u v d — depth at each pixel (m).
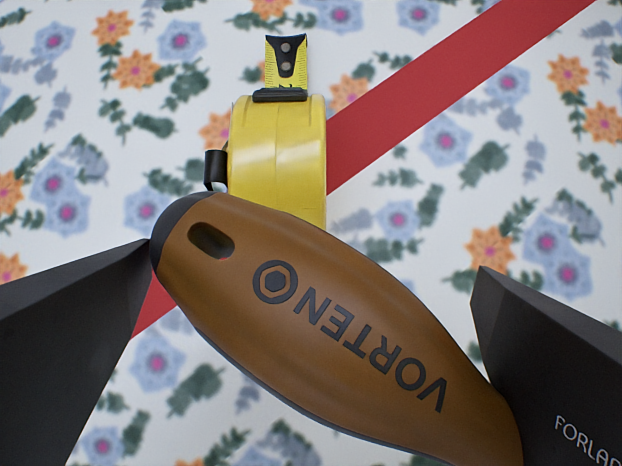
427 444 0.084
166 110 0.184
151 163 0.180
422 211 0.173
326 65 0.185
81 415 0.081
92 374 0.083
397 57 0.184
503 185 0.173
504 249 0.169
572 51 0.182
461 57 0.183
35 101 0.188
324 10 0.189
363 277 0.089
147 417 0.163
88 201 0.179
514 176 0.174
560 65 0.181
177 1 0.193
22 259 0.176
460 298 0.167
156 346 0.168
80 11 0.195
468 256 0.169
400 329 0.084
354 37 0.187
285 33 0.188
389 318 0.084
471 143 0.177
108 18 0.193
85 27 0.193
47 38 0.193
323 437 0.160
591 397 0.065
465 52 0.183
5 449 0.061
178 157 0.180
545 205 0.171
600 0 0.186
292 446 0.160
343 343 0.081
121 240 0.175
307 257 0.088
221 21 0.190
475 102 0.180
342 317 0.083
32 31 0.194
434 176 0.175
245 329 0.086
